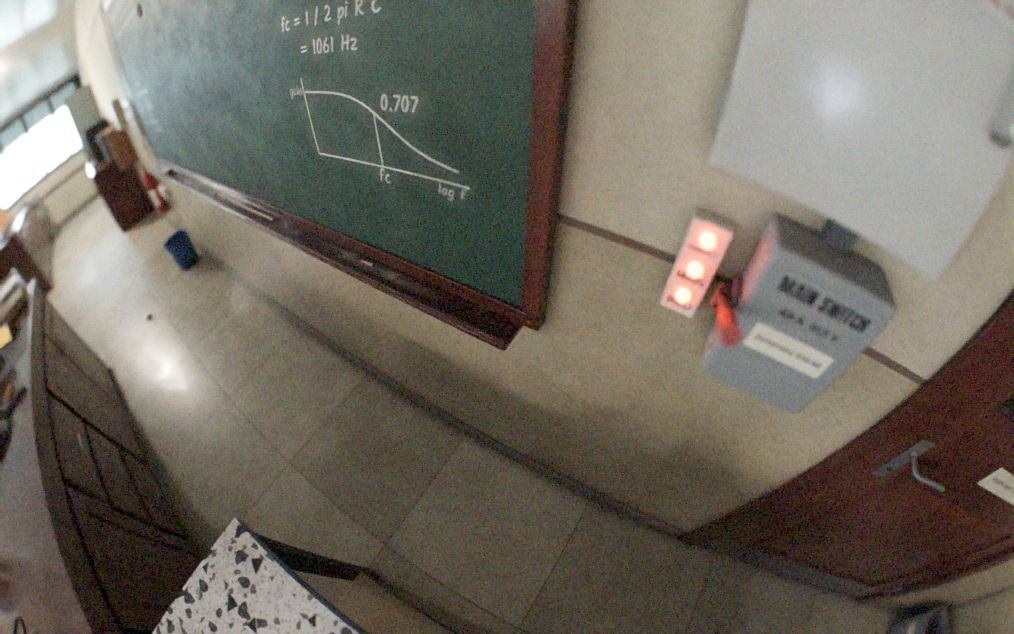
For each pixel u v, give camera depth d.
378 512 1.324
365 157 0.696
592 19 0.353
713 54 0.314
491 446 1.518
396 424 1.593
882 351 0.401
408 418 1.616
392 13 0.434
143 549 0.674
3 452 0.390
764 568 1.111
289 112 0.713
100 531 0.530
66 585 0.277
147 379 1.631
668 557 1.210
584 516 1.341
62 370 0.896
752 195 0.403
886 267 0.335
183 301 2.084
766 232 0.399
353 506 1.330
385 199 0.758
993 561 0.338
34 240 2.081
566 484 1.395
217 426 1.499
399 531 1.279
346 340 1.637
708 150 0.398
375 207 0.795
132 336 1.847
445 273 0.828
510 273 0.717
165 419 1.478
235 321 1.969
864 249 0.345
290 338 1.896
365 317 1.319
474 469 1.470
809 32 0.182
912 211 0.212
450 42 0.438
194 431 1.461
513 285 0.737
